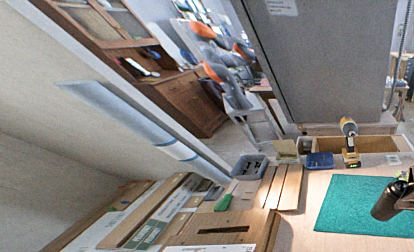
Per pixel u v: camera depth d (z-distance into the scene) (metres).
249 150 2.267
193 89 2.288
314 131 0.951
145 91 1.820
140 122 1.053
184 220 1.426
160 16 2.303
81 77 0.886
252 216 0.413
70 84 0.812
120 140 1.274
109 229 1.355
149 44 1.879
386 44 0.624
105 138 1.245
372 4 0.526
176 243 0.333
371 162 0.688
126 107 0.985
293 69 0.671
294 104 0.808
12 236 1.125
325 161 0.682
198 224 0.393
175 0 2.375
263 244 0.354
